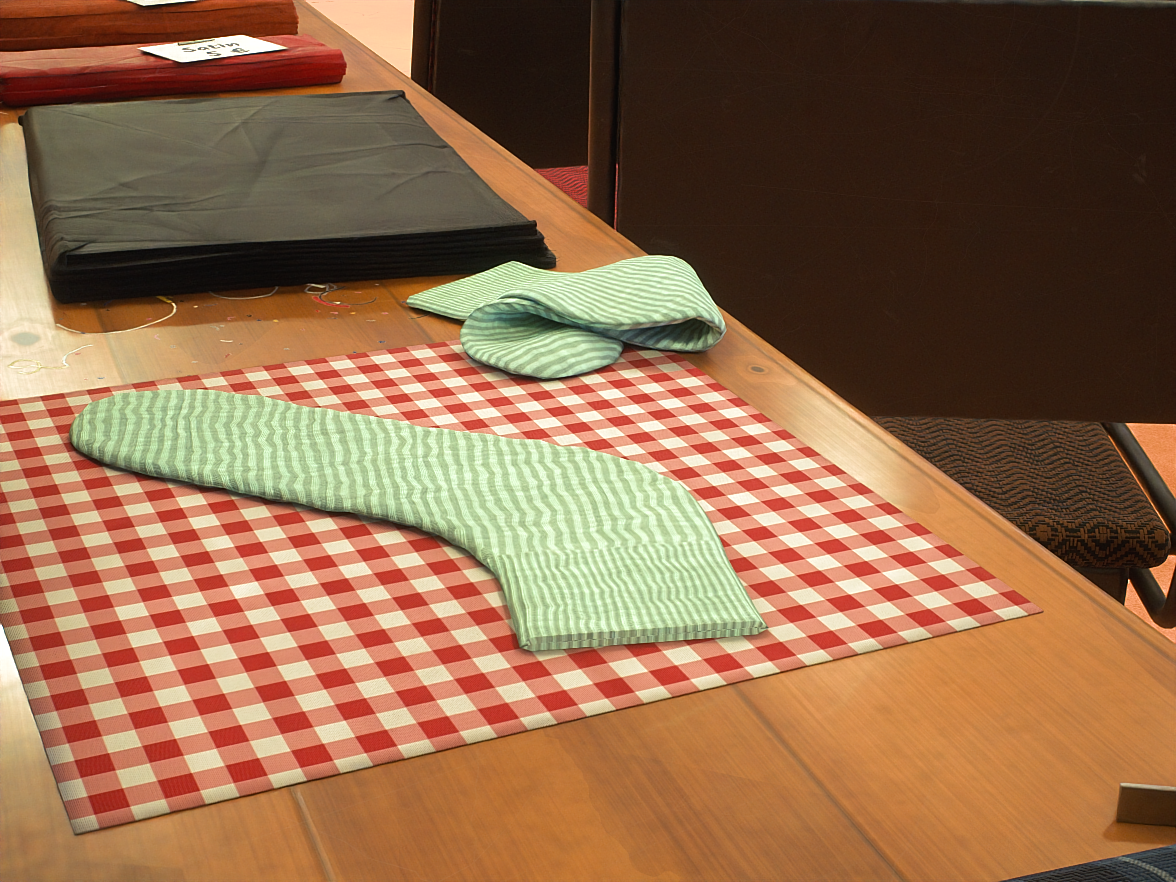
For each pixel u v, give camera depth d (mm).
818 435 583
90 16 1092
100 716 418
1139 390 1091
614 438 576
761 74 975
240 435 561
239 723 417
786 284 1053
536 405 600
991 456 1329
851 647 456
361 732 415
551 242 772
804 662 448
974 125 991
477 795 393
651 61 972
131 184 763
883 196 1017
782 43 965
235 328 664
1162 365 1081
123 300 690
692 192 1018
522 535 501
